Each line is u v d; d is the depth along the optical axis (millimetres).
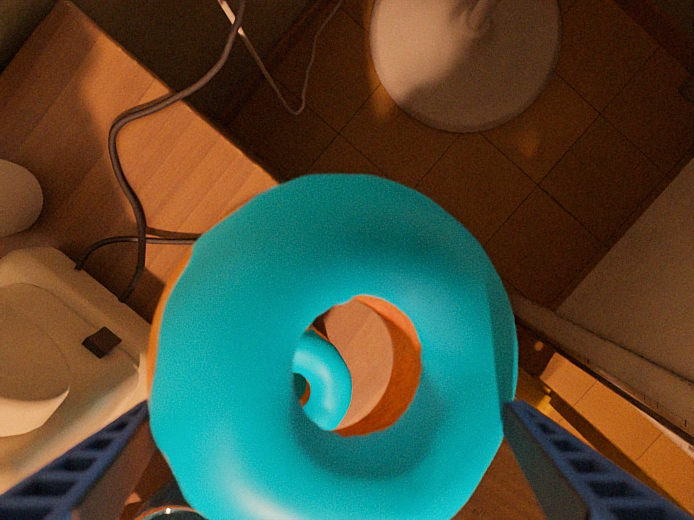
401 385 156
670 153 1241
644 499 100
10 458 255
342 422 508
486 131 1231
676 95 1228
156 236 489
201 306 116
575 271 1266
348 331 500
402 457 136
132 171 483
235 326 116
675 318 696
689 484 1322
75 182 483
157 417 117
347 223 128
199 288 118
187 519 510
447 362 148
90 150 480
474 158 1237
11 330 284
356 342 501
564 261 1263
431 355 149
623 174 1245
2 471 249
